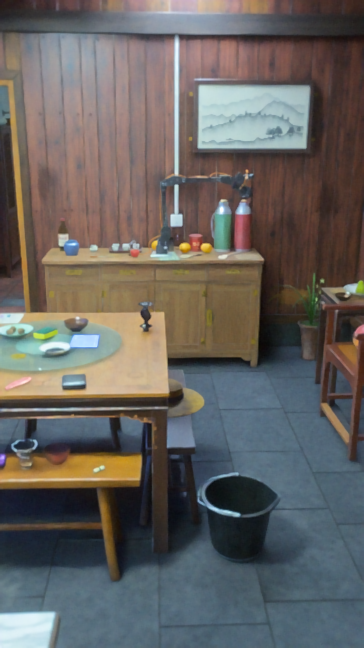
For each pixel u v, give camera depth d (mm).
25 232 4958
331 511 3084
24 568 2677
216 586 2579
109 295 4676
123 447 3674
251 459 3552
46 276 4609
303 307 5282
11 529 2660
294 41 4649
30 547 2808
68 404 2550
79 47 4593
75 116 4735
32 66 4617
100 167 4855
